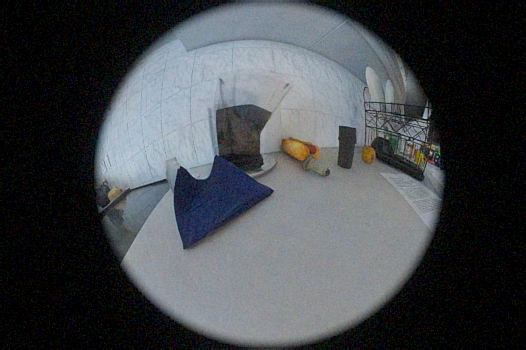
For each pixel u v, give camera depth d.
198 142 0.276
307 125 0.346
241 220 0.104
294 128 0.341
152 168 0.232
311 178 0.176
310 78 0.263
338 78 0.270
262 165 0.212
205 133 0.272
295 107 0.309
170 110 0.187
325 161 0.249
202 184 0.171
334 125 0.372
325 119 0.352
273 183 0.172
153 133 0.187
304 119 0.334
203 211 0.109
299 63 0.224
